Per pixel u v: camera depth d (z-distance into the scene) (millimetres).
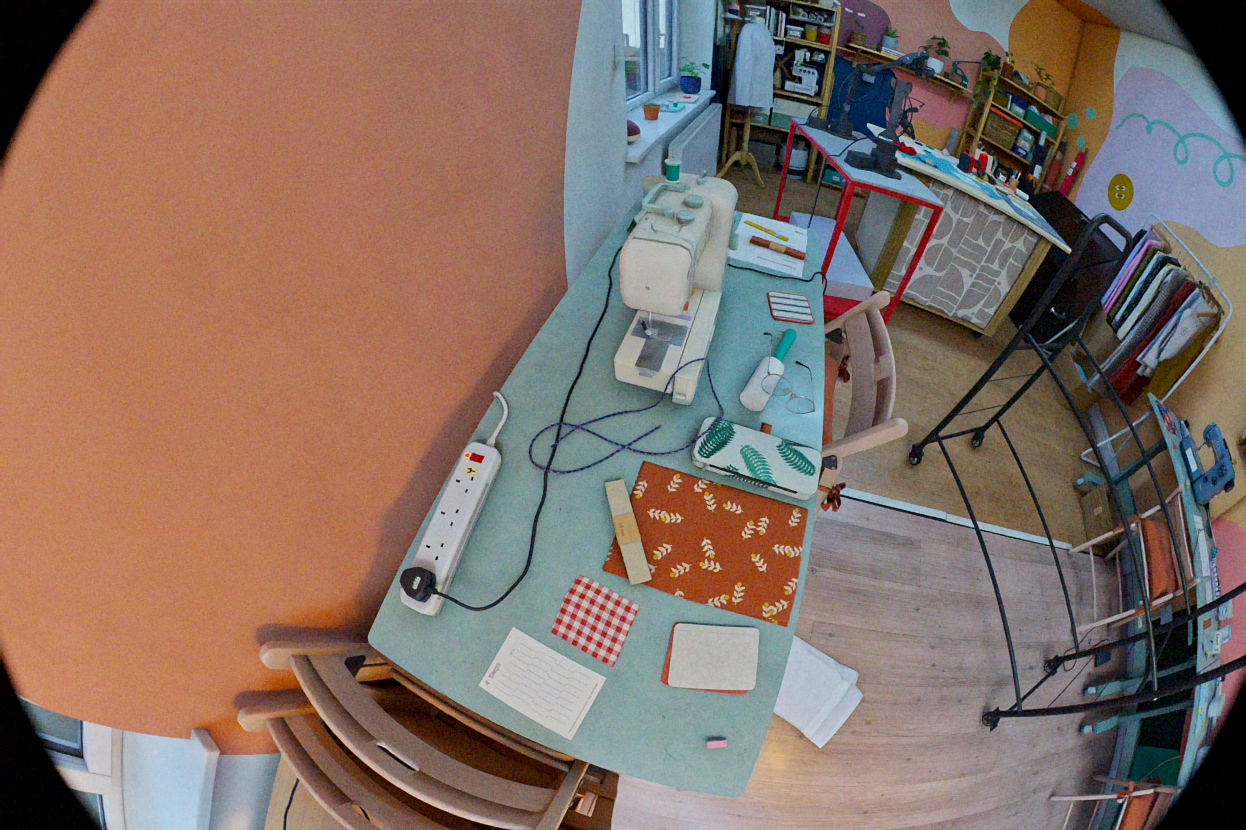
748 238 1008
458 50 391
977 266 1457
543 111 668
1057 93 976
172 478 206
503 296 787
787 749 826
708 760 359
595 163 986
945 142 2233
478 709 402
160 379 184
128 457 149
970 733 688
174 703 137
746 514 560
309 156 278
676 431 652
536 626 476
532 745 415
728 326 796
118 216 88
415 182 454
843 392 1600
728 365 733
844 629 1038
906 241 1593
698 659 441
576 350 767
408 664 431
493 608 490
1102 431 1257
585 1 587
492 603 466
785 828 648
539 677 433
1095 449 493
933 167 1253
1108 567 847
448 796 259
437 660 439
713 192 582
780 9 1927
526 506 582
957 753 657
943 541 1163
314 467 420
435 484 717
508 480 608
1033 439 1377
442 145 470
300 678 307
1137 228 745
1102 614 723
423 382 619
